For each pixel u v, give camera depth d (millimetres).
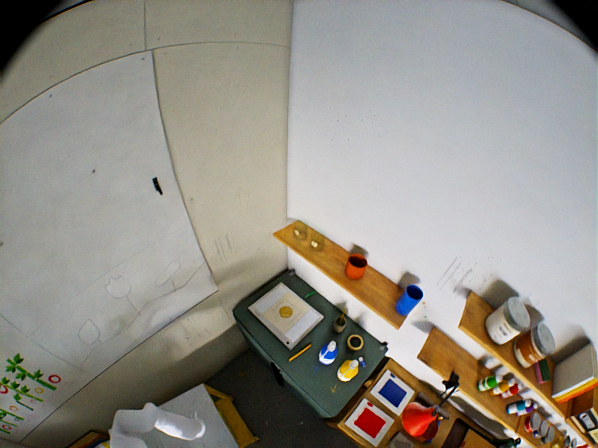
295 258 1493
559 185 257
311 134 808
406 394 1082
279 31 483
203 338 1335
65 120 217
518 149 313
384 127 580
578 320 296
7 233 176
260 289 1547
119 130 383
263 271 1445
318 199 1011
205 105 550
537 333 376
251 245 1202
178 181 664
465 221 554
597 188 149
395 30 322
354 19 358
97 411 755
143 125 435
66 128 234
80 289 510
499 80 238
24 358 283
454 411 977
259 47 501
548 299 395
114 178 459
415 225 709
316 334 1283
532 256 409
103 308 632
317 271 1373
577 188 209
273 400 1667
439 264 709
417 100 447
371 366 1150
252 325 1294
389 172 670
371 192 774
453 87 347
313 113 732
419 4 208
